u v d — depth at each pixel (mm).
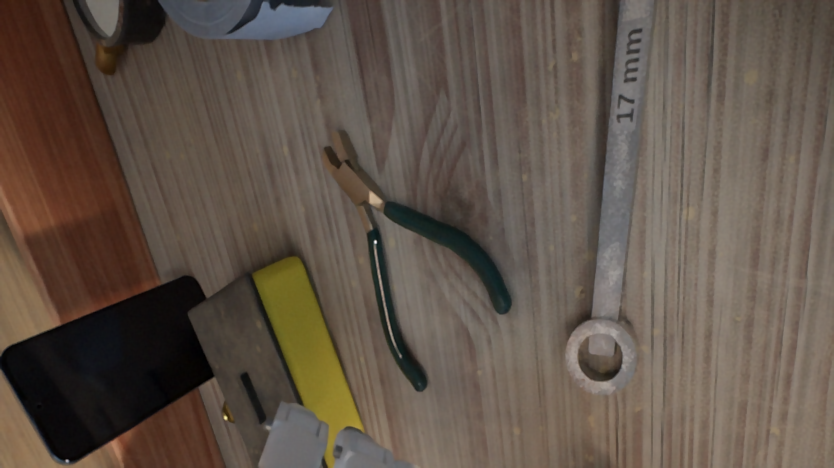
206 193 337
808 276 166
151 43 311
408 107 226
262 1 207
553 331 227
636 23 161
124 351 333
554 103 190
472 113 210
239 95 284
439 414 289
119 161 384
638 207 187
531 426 255
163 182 361
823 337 170
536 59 188
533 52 188
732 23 153
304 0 223
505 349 246
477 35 197
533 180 206
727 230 174
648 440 221
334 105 249
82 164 362
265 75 267
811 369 175
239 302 279
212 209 340
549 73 187
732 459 203
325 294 307
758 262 172
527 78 192
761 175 163
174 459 436
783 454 191
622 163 179
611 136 178
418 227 239
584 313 215
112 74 328
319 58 244
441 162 227
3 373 283
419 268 257
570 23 177
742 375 189
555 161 198
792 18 145
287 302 288
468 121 212
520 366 245
